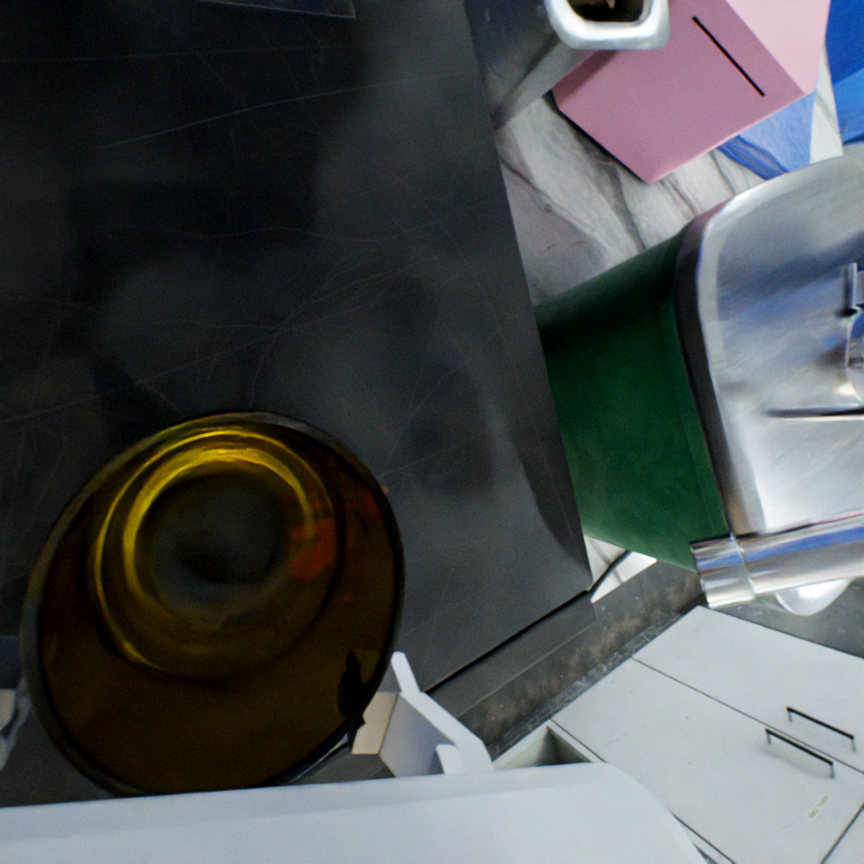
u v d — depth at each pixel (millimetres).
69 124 165
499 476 239
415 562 218
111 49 171
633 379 271
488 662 237
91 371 166
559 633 257
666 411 259
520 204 449
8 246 157
